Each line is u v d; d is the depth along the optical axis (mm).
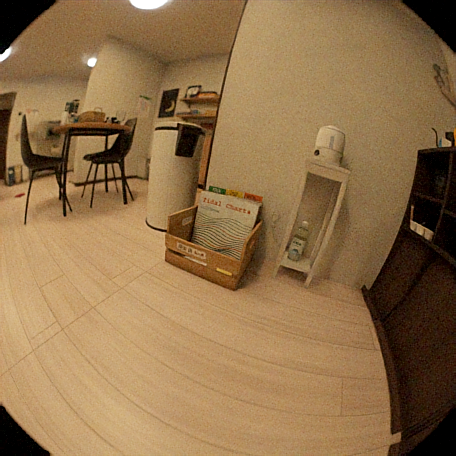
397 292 547
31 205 994
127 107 2055
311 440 169
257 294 722
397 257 653
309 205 839
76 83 1980
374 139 602
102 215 1149
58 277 496
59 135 2163
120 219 1151
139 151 2708
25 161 603
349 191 739
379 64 399
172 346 427
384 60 366
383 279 705
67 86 1814
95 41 945
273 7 443
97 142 1868
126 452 93
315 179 790
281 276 879
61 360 233
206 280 753
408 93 388
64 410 108
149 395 267
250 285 773
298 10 404
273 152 825
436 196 428
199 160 1062
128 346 380
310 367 403
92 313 431
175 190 1019
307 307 676
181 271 775
